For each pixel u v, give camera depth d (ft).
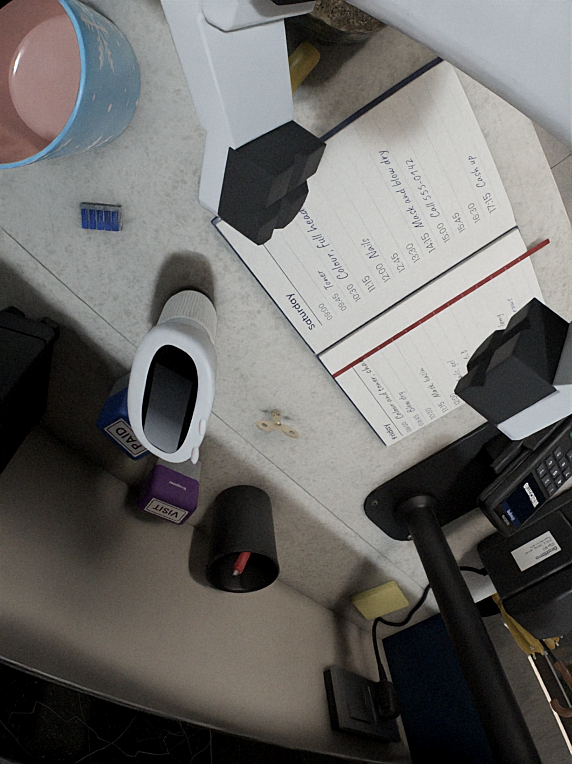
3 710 0.434
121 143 0.946
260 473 1.602
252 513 1.508
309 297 1.194
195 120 0.940
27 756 0.419
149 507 1.305
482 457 1.668
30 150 0.772
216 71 0.190
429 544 1.579
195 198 1.040
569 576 1.646
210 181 0.244
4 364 0.901
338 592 2.146
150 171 0.990
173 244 1.097
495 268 1.206
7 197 0.972
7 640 0.897
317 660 1.874
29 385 0.992
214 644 1.440
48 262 1.078
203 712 1.223
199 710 1.217
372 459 1.629
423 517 1.678
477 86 0.955
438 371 1.393
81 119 0.621
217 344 1.276
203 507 1.672
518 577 1.783
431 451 1.642
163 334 0.738
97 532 1.317
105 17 0.790
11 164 0.613
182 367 0.751
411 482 1.701
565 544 1.737
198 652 1.360
